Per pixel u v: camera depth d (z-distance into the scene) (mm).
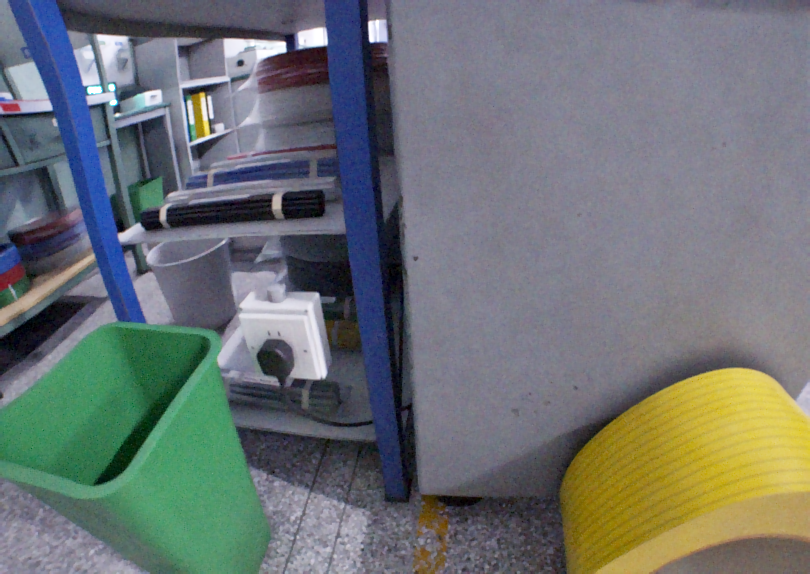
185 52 2273
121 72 1735
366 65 345
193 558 358
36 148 937
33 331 1165
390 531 599
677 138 283
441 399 452
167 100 1943
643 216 322
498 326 396
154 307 1289
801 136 256
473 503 623
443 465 511
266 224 496
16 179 1254
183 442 359
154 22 515
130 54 1792
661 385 409
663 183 305
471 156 321
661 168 299
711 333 368
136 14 447
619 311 371
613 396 423
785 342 358
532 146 310
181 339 459
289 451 755
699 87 257
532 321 389
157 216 516
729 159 280
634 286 356
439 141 318
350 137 373
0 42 1100
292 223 491
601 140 298
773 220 296
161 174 2183
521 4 254
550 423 453
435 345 416
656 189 309
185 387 366
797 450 257
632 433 378
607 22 248
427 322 404
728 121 264
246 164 640
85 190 432
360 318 473
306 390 660
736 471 262
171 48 1790
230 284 1174
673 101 268
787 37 224
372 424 661
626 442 377
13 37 1087
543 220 339
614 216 327
